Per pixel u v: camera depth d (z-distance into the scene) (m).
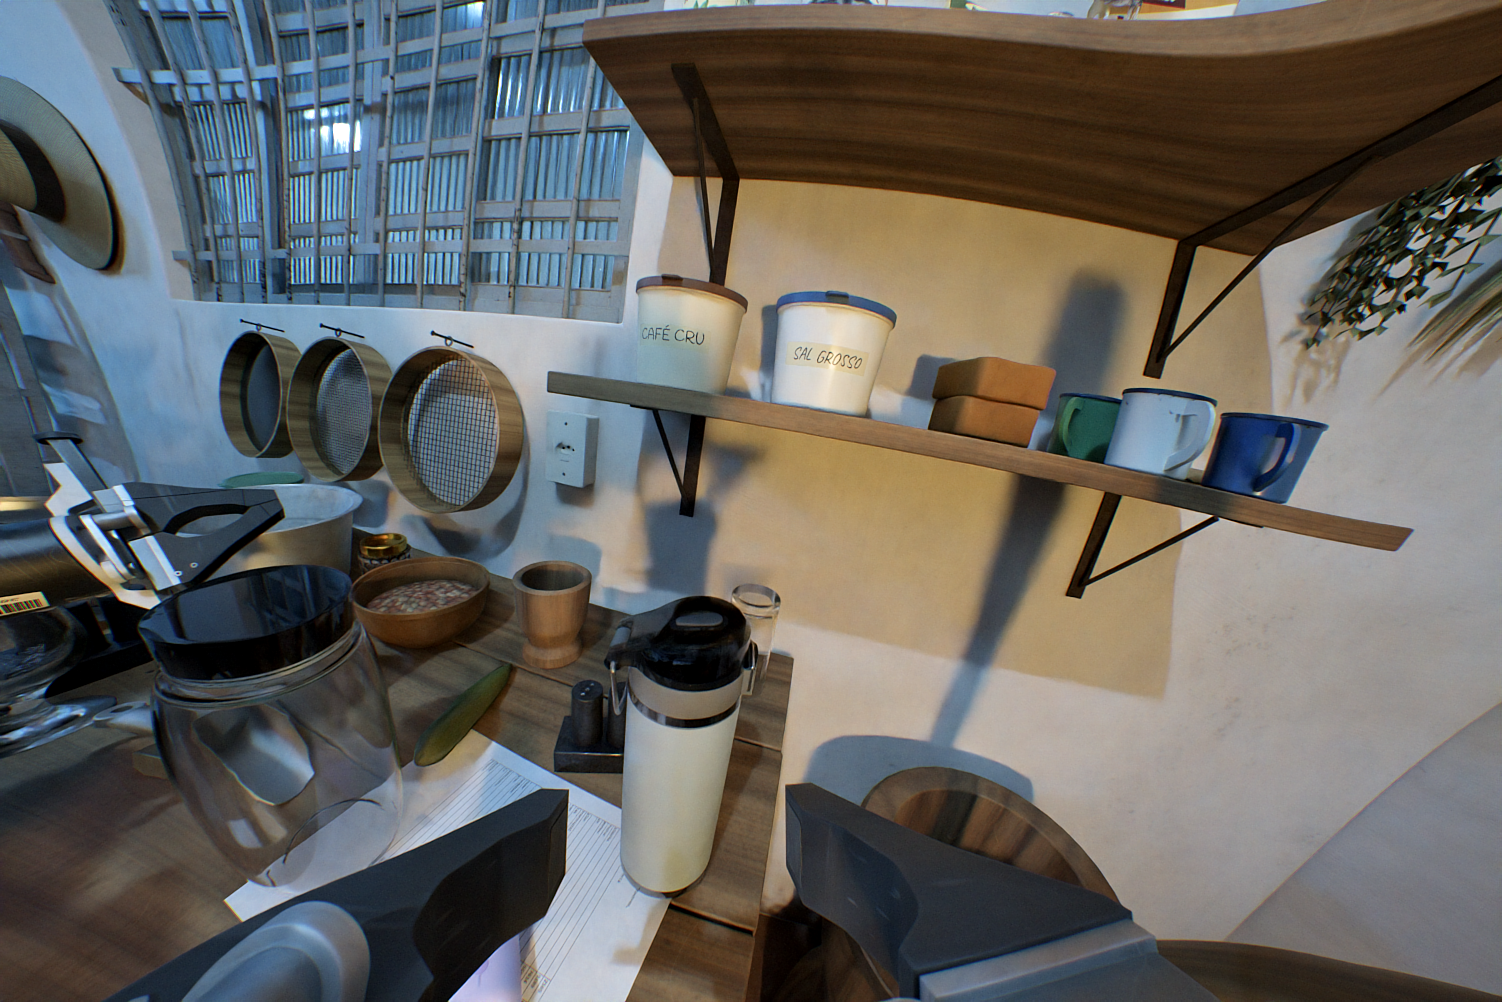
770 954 0.776
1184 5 0.292
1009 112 0.307
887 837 0.085
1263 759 0.531
